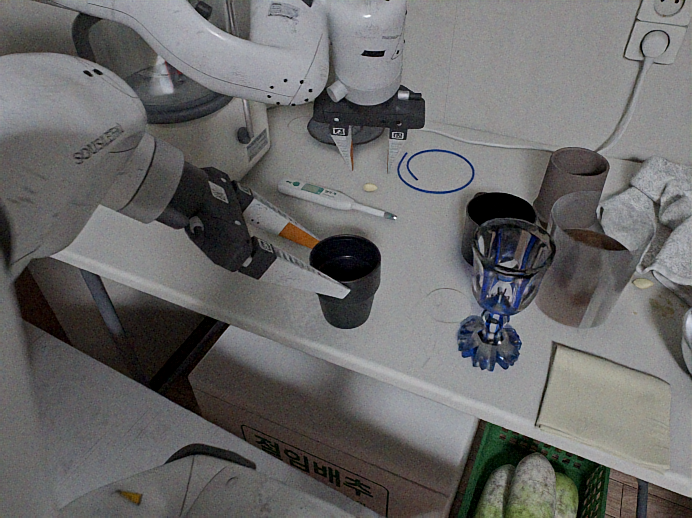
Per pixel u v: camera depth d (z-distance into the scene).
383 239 0.802
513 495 1.094
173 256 0.781
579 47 0.888
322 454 1.047
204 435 0.725
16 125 0.261
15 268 0.260
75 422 0.742
